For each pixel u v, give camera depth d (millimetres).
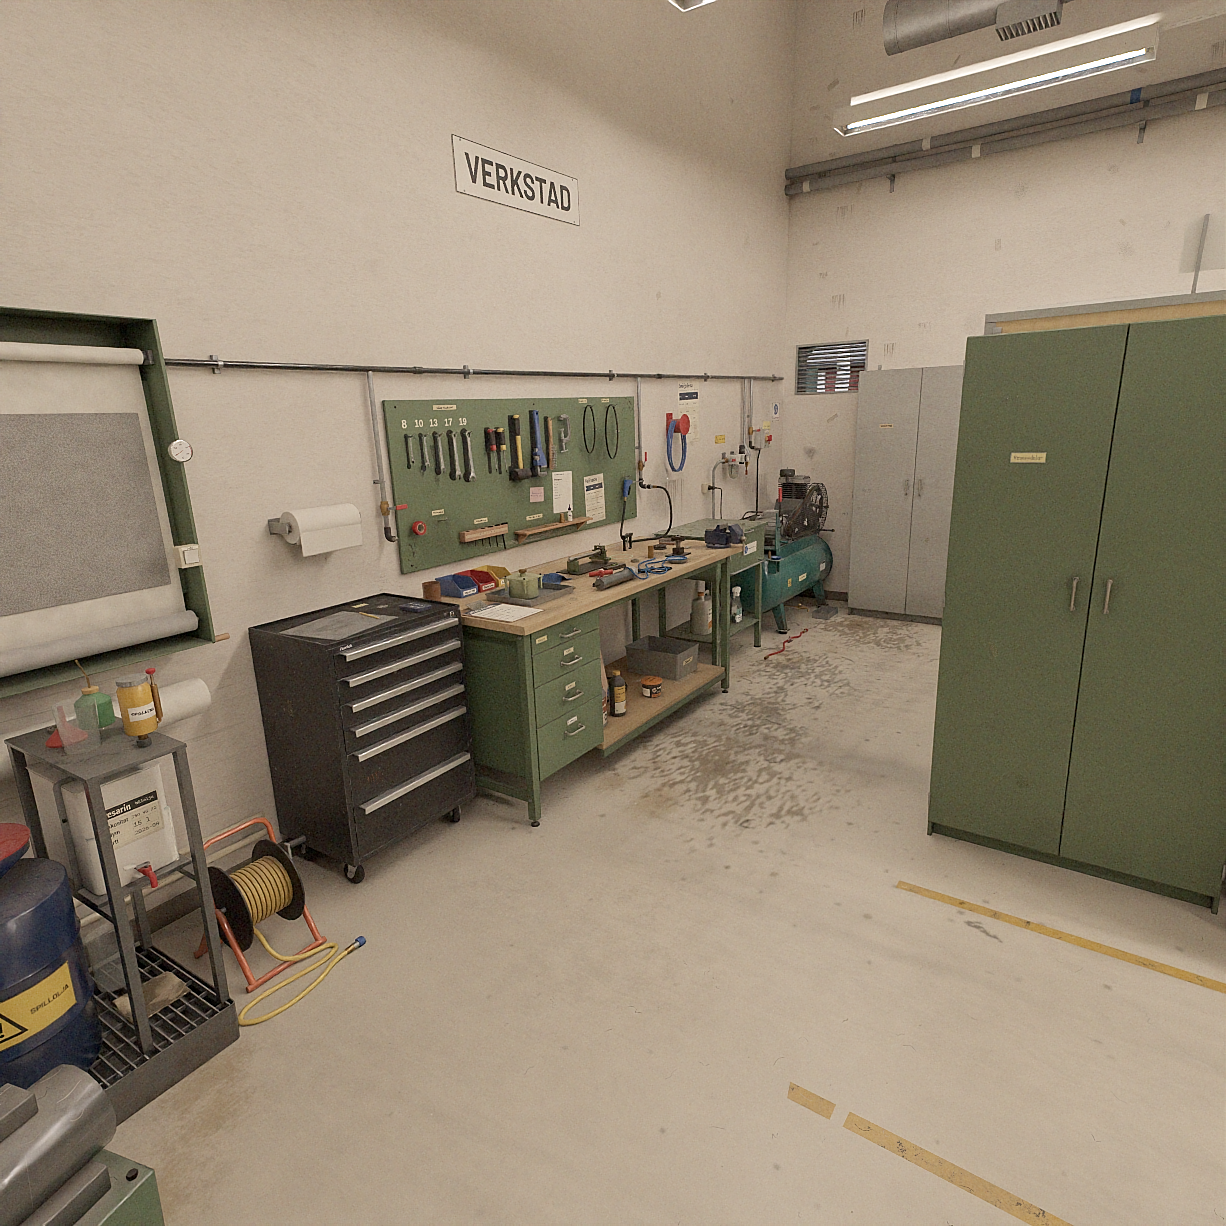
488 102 3539
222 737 2845
